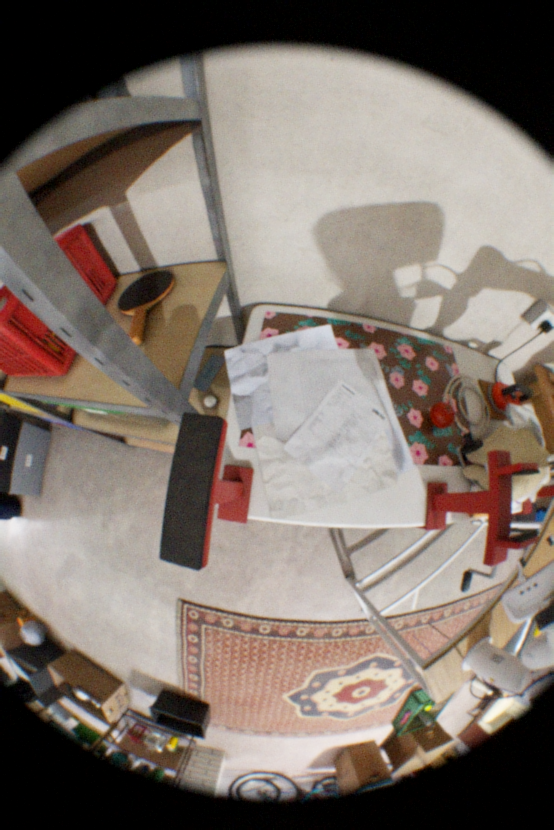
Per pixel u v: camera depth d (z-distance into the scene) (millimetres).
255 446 431
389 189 214
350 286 473
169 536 163
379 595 926
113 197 214
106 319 142
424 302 455
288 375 478
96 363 165
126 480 1122
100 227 278
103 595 860
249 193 268
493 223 171
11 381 338
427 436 438
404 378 483
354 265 410
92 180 148
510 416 360
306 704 625
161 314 370
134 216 280
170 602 901
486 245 228
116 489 1101
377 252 361
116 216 265
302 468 417
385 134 108
